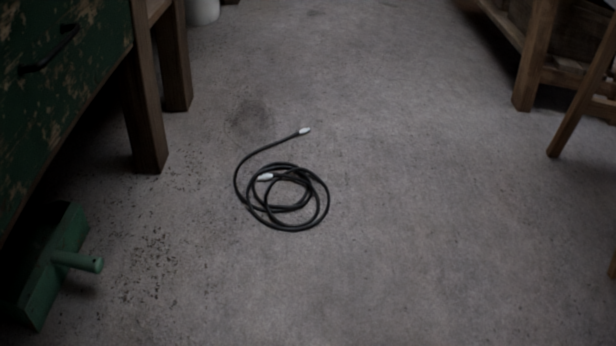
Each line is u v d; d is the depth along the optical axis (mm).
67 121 453
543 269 708
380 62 1313
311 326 626
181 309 631
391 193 858
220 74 1213
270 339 606
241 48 1353
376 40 1447
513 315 636
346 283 690
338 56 1328
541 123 1112
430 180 894
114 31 571
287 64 1270
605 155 1014
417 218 807
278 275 696
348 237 766
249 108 1076
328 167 911
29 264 649
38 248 681
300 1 1734
